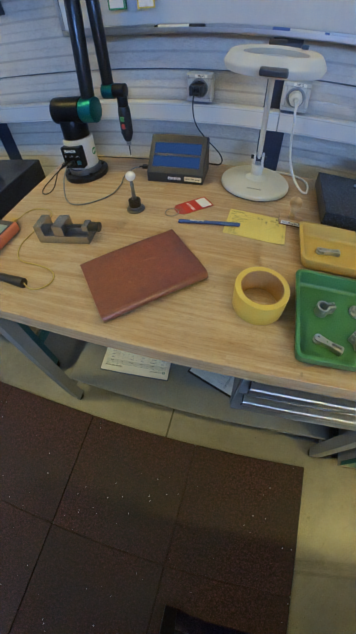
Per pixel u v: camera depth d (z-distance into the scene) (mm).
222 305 509
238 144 835
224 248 596
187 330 481
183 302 515
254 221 652
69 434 1173
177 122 821
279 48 366
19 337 783
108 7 562
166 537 940
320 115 688
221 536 938
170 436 1192
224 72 667
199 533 946
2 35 678
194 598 819
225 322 488
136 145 923
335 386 414
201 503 1011
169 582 850
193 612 794
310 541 924
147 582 850
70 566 874
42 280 556
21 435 1163
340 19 500
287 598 806
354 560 872
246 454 1137
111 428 1193
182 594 827
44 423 1199
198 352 456
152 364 1173
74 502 1009
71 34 509
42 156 1037
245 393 680
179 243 578
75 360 1411
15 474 1063
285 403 671
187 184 757
